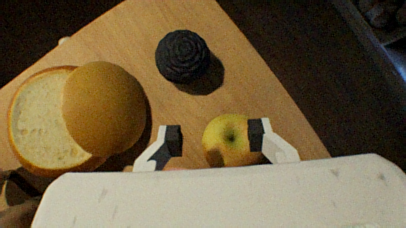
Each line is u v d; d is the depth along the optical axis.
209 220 0.102
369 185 0.102
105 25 0.294
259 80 0.314
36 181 0.265
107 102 0.231
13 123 0.216
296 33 1.198
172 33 0.251
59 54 0.283
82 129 0.216
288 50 1.181
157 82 0.296
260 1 1.188
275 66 1.162
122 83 0.252
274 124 0.311
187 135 0.295
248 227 0.097
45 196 0.120
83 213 0.110
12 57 0.997
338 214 0.095
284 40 1.183
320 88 1.186
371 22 1.133
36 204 0.224
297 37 1.196
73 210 0.112
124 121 0.245
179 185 0.118
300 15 1.214
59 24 1.041
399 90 1.215
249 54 0.316
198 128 0.297
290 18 1.202
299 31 1.202
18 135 0.216
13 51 1.000
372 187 0.101
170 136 0.158
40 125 0.223
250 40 1.157
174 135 0.158
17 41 1.006
